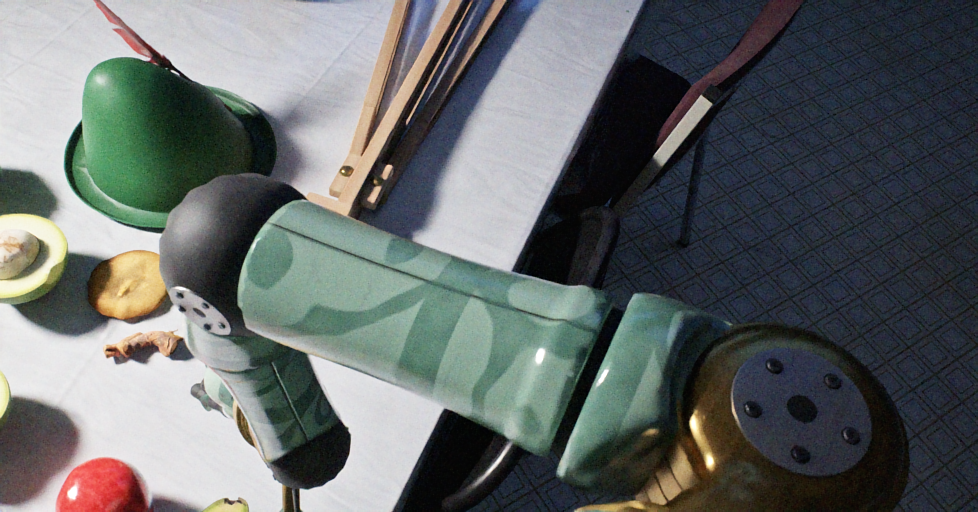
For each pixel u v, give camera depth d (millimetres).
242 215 342
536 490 1602
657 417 279
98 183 977
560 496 1601
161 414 838
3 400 775
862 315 1935
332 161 1054
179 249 342
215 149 971
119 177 949
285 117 1088
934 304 1978
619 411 281
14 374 844
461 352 308
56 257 869
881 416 282
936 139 2315
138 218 963
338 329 327
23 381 841
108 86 910
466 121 1122
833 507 263
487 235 1016
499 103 1149
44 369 851
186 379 863
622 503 275
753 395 281
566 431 301
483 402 309
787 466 266
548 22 1261
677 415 285
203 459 817
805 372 288
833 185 2166
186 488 799
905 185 2197
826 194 2145
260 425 474
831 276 1991
